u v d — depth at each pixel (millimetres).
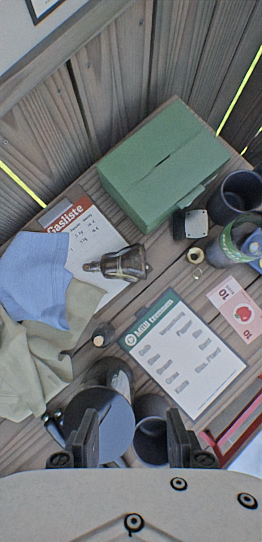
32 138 409
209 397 482
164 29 431
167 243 518
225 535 60
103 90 441
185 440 118
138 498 71
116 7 305
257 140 1065
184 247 516
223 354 489
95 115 477
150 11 382
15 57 278
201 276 508
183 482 76
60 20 282
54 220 526
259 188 442
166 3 391
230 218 461
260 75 860
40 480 79
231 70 765
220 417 1302
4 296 506
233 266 508
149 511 66
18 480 80
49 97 371
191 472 81
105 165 451
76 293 502
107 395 336
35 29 271
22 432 492
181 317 499
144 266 463
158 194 442
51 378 486
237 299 500
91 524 63
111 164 451
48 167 497
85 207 529
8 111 342
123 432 331
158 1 377
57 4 265
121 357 498
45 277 494
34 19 260
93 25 302
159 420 473
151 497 71
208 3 460
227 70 752
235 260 379
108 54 388
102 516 65
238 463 555
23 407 486
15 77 283
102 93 445
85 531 61
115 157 452
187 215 501
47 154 465
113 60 405
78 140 498
